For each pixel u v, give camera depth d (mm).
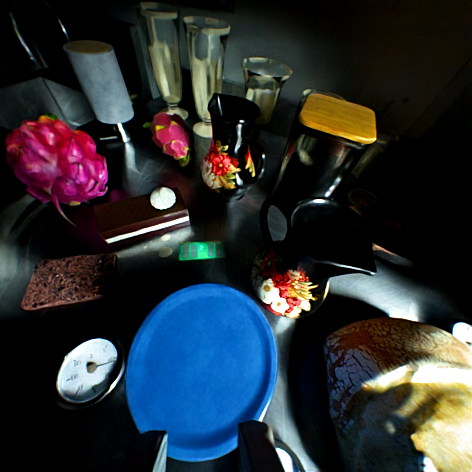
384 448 149
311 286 189
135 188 360
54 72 662
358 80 395
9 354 210
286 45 404
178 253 297
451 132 392
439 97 363
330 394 202
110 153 406
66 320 233
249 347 155
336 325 264
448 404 148
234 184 314
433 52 331
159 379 138
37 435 777
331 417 189
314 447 196
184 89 538
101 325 234
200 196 367
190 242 308
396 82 375
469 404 148
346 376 189
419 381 163
